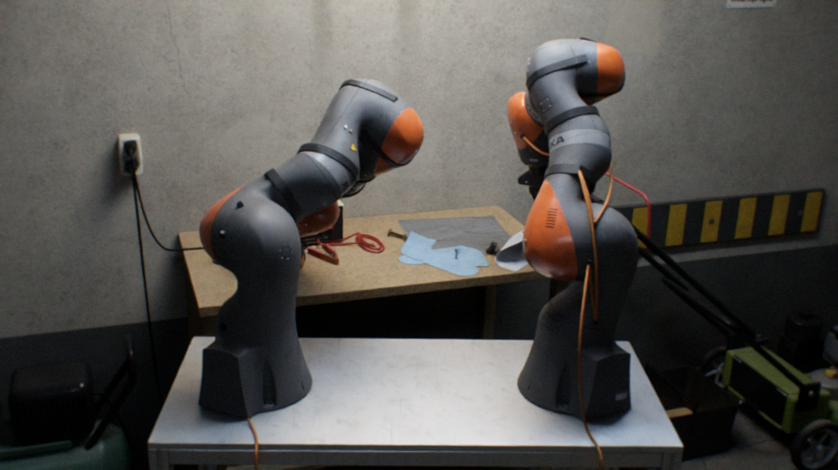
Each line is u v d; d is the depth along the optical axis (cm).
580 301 201.0
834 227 368.9
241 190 199.9
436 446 190.7
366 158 217.8
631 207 332.4
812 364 349.8
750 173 346.6
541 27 299.9
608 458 193.1
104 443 270.6
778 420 326.5
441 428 196.2
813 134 349.8
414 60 290.1
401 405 204.4
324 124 208.4
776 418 327.4
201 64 269.9
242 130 280.3
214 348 195.1
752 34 326.2
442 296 322.3
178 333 295.9
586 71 208.3
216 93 274.1
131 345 266.7
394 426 196.5
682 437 317.7
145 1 259.3
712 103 330.7
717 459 324.6
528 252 198.1
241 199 195.9
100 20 257.3
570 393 202.9
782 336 350.2
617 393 201.4
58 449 264.6
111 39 259.9
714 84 328.3
